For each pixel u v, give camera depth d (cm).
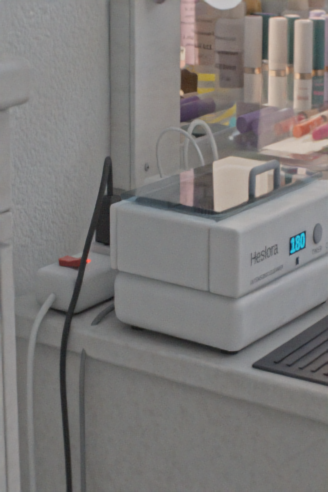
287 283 112.8
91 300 119.1
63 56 126.6
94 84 131.4
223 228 105.6
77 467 119.5
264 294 109.7
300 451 104.4
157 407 112.5
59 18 125.4
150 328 112.4
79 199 131.6
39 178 125.8
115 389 115.1
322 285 118.3
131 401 114.2
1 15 118.1
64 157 128.7
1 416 70.3
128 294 112.8
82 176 131.6
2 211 68.4
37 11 122.4
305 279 115.4
